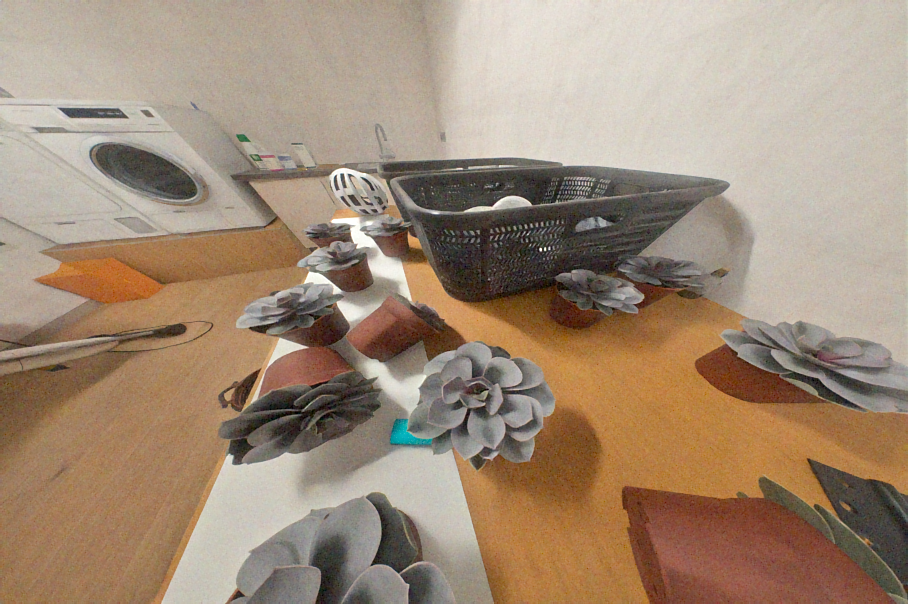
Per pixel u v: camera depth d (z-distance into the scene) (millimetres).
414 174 528
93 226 1340
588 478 219
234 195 1400
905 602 102
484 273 352
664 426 257
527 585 167
